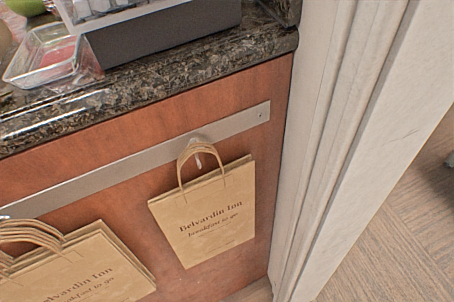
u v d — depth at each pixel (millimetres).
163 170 362
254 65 310
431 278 892
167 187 390
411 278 899
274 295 829
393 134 266
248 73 311
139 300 629
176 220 417
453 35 193
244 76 312
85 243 344
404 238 988
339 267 951
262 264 848
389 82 200
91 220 369
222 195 420
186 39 287
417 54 190
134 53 274
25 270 328
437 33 183
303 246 436
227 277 789
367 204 395
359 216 422
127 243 445
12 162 263
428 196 1083
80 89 262
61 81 274
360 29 191
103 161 309
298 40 303
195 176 400
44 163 279
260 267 861
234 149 395
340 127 242
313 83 298
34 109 255
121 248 425
